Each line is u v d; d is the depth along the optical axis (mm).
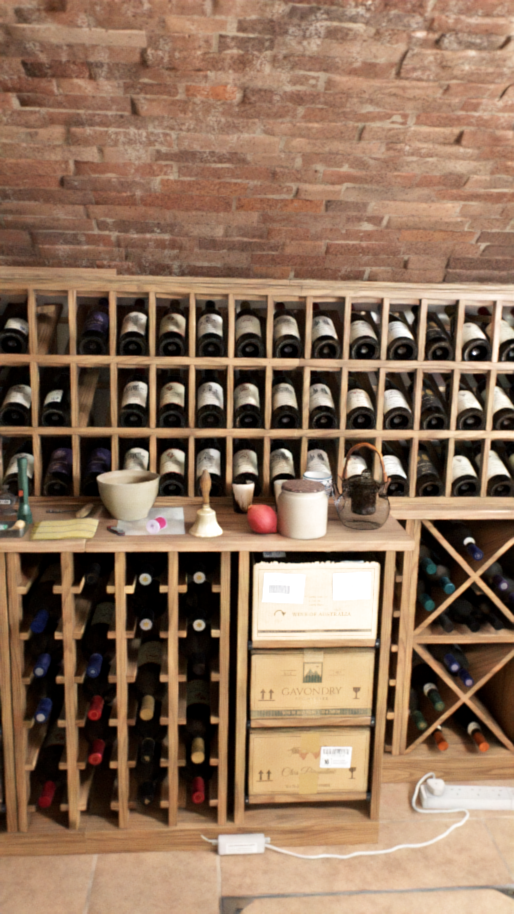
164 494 2147
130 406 2085
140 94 1582
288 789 2033
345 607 1934
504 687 2449
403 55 1422
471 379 2491
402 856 2032
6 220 2038
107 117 1657
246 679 2139
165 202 1977
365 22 1300
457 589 2242
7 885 1902
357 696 1996
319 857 2014
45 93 1566
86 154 1789
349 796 2048
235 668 2089
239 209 2011
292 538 1880
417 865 2001
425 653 2273
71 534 1844
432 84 1527
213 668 1975
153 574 1937
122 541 1829
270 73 1502
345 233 2127
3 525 1868
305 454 2158
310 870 1975
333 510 2133
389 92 1554
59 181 1900
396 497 2197
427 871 1981
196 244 2162
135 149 1773
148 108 1616
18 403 2057
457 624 2345
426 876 1964
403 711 2302
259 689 1969
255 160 1829
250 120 1676
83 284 2006
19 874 1939
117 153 1783
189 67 1460
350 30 1336
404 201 2009
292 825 2038
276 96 1581
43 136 1730
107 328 2106
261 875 1954
